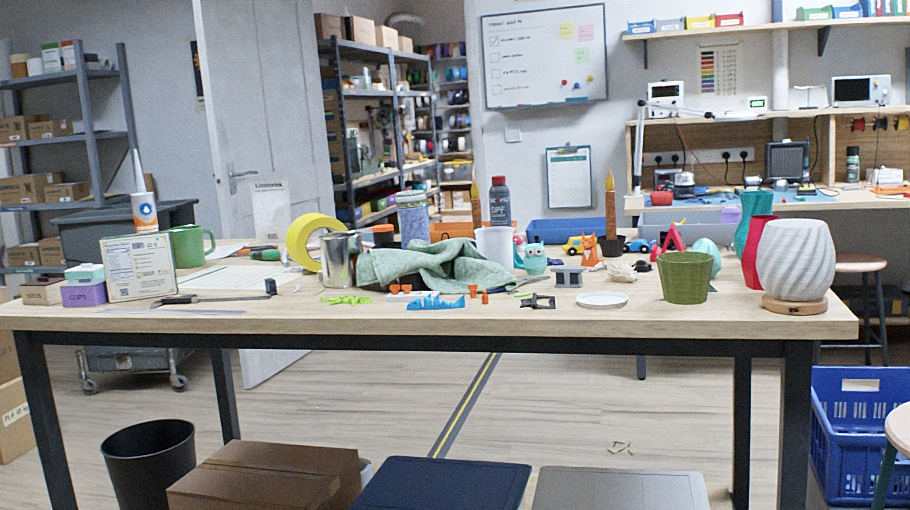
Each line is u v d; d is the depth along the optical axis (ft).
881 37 10.517
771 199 4.272
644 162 11.590
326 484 5.540
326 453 6.037
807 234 3.306
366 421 9.580
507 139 12.193
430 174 29.287
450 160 28.960
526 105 11.744
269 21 11.584
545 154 12.118
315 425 9.576
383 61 25.226
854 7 10.250
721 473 7.622
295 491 5.449
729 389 9.780
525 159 12.218
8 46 13.293
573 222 5.951
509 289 4.175
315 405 10.250
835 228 11.231
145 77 13.703
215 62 10.256
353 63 23.458
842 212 11.158
